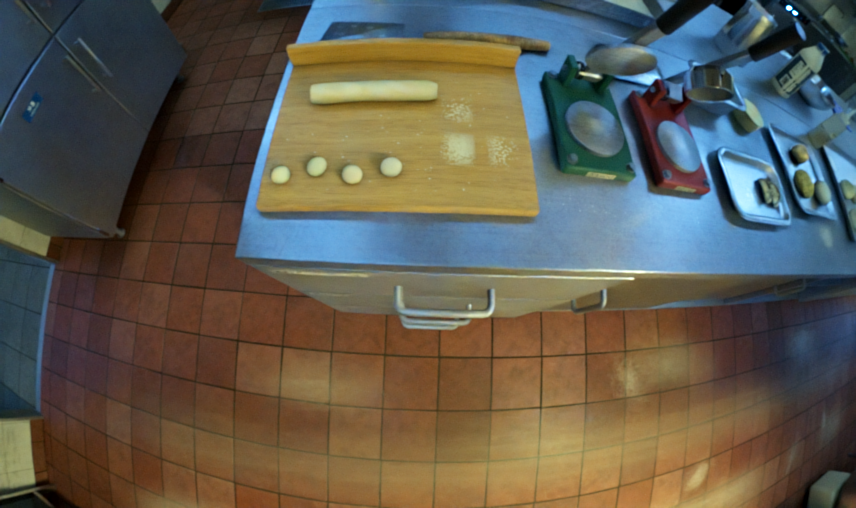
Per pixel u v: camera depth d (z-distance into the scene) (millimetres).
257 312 1206
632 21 554
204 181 1375
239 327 1189
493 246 402
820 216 421
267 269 455
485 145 424
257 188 423
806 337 1147
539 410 1113
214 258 1267
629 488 995
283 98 448
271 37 1677
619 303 900
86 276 1225
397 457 1061
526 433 1088
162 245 1280
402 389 1137
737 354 1146
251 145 1429
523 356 1175
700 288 656
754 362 1129
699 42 586
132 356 1125
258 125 1464
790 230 424
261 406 1102
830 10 1078
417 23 526
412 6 545
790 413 1015
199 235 1296
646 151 454
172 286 1227
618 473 1020
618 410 1102
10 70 444
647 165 446
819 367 1077
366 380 1144
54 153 749
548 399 1124
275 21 1730
